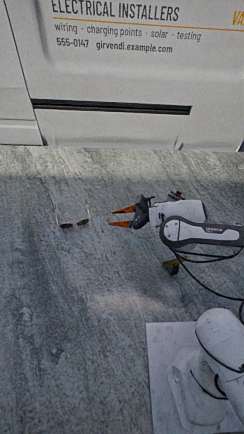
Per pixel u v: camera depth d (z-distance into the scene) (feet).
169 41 3.303
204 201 3.914
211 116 4.175
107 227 3.503
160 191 3.979
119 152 4.483
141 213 2.838
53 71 3.514
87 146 4.687
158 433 2.200
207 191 4.048
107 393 2.370
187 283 3.084
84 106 3.998
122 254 3.266
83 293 2.926
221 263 3.280
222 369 1.517
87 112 4.048
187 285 3.068
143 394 2.384
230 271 3.219
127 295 2.946
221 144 4.713
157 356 2.554
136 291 2.982
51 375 2.427
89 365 2.496
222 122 4.283
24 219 3.491
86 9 3.018
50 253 3.206
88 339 2.637
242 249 2.084
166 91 3.786
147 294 2.969
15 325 2.671
